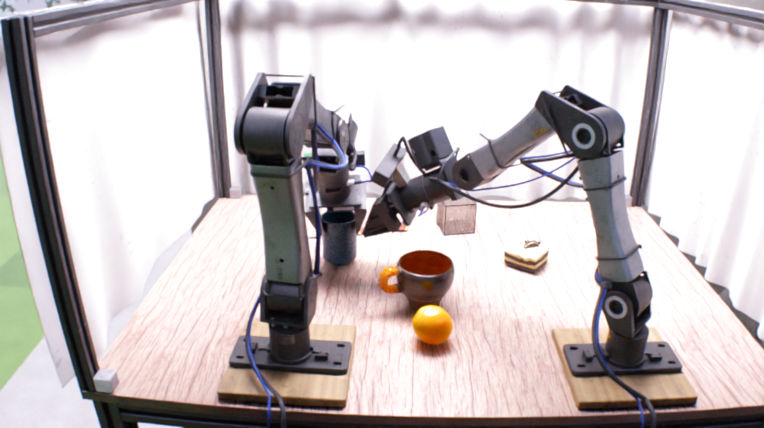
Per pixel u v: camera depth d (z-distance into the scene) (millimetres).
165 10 1198
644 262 1250
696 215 1247
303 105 782
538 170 1005
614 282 857
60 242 758
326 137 877
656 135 1478
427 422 827
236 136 751
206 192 1560
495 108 1531
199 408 840
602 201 839
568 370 889
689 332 995
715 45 1165
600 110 838
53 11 716
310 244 1340
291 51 1488
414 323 971
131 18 1063
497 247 1328
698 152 1260
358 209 1141
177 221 1350
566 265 1245
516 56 1472
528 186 1572
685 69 1325
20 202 754
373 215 1144
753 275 1014
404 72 1497
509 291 1148
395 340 999
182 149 1347
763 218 981
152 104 1179
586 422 818
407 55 1485
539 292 1143
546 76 1483
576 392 839
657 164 1494
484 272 1221
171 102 1264
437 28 1451
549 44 1453
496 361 941
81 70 888
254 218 1471
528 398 854
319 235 881
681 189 1331
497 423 823
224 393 841
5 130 713
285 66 1500
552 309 1084
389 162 1104
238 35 1482
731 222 1097
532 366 926
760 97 993
